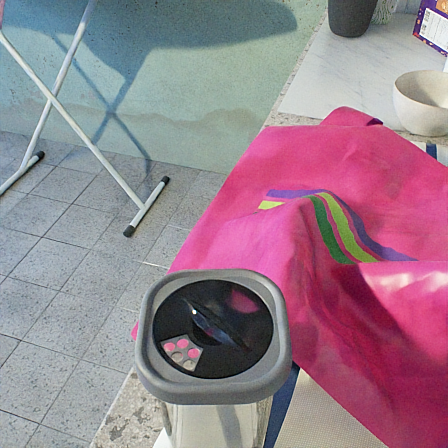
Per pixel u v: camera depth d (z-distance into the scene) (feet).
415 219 1.565
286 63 5.366
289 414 1.095
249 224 1.466
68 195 6.377
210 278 0.878
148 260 5.499
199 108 6.124
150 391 0.739
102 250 5.620
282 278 1.116
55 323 4.861
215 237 1.489
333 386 0.993
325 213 1.438
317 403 1.115
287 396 1.127
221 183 6.554
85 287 5.208
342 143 1.658
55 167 6.853
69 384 4.366
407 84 2.045
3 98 7.108
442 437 1.049
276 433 1.063
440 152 1.867
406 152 1.700
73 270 5.392
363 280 1.285
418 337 1.206
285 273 1.126
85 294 5.137
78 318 4.906
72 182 6.585
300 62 2.486
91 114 6.766
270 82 5.578
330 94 2.218
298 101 2.171
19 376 4.427
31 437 4.018
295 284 1.103
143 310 0.817
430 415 1.085
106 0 5.562
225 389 0.711
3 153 7.111
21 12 6.036
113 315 4.931
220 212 1.598
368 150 1.663
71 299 5.087
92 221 5.995
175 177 6.657
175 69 5.866
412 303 1.200
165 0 5.337
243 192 1.662
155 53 5.810
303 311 1.046
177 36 5.573
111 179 6.630
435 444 1.038
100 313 4.951
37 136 6.093
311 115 2.078
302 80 2.324
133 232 5.843
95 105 6.636
